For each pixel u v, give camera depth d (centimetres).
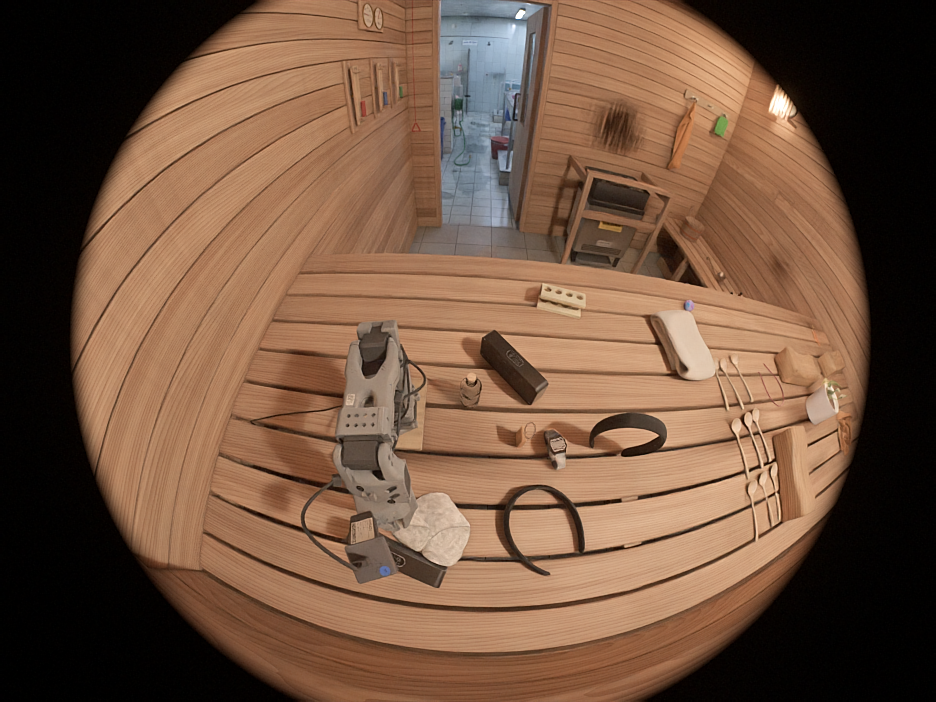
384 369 29.3
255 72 33.3
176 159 25.0
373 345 31.4
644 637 24.8
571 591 34.4
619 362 62.0
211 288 43.0
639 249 247.3
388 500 24.8
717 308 76.0
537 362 61.4
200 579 24.2
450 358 61.3
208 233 39.4
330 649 22.4
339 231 101.1
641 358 62.9
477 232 243.4
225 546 32.7
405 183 186.8
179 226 31.2
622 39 98.0
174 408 33.2
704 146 146.6
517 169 238.5
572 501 44.4
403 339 63.7
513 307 70.6
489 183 309.6
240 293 52.7
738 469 44.5
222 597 23.0
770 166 99.3
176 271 32.8
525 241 238.5
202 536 32.1
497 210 269.3
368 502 25.5
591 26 95.8
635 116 145.5
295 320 66.6
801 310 96.3
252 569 31.4
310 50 47.1
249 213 50.8
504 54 473.7
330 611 30.0
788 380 56.1
